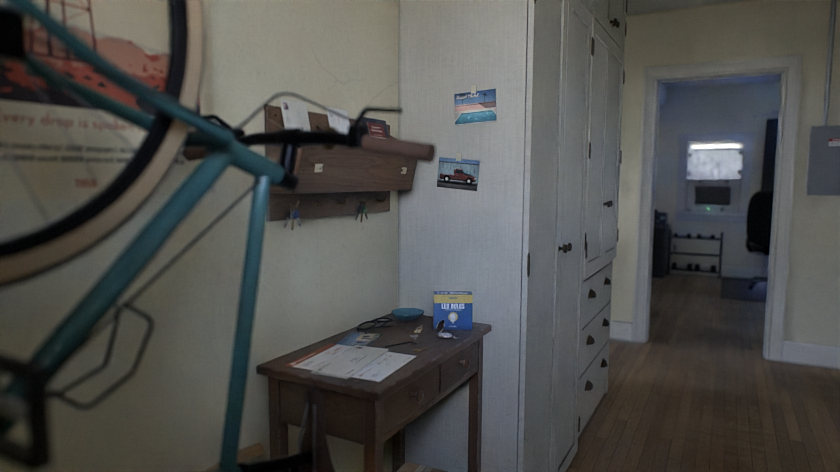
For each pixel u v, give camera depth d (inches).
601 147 111.20
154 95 28.69
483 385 76.66
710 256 293.12
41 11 23.64
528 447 76.80
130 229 44.80
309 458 45.24
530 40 69.86
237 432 37.95
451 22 74.56
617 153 126.86
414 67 77.74
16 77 37.04
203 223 51.03
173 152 32.16
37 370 19.88
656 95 168.55
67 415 41.18
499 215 73.54
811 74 149.97
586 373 111.47
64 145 39.96
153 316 47.02
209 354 52.40
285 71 59.32
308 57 62.40
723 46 159.18
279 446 58.04
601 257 115.37
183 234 49.21
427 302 79.80
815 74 149.55
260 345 58.17
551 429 87.19
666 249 300.54
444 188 77.05
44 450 20.23
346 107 69.00
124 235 44.38
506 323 74.31
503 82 71.81
